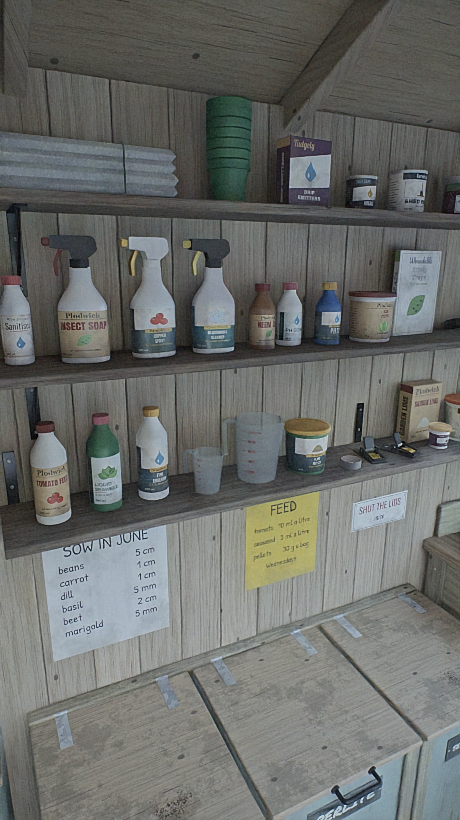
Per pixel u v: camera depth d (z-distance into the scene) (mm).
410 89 1219
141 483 1140
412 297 1387
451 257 1505
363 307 1255
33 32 897
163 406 1229
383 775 1208
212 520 1375
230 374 1285
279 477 1273
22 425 1098
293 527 1503
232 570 1448
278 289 1283
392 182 1236
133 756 1164
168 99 1060
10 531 1013
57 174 843
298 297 1314
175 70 1039
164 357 1065
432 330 1454
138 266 1119
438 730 1234
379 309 1247
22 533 1006
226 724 1246
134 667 1387
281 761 1155
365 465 1351
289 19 957
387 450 1448
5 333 957
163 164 912
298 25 975
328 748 1187
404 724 1249
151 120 1055
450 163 1415
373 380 1495
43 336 1071
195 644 1458
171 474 1285
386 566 1731
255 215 1039
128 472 1233
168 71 1038
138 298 1018
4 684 1234
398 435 1449
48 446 1001
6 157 807
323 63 1030
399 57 1105
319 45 1034
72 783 1104
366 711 1285
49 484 1010
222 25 946
